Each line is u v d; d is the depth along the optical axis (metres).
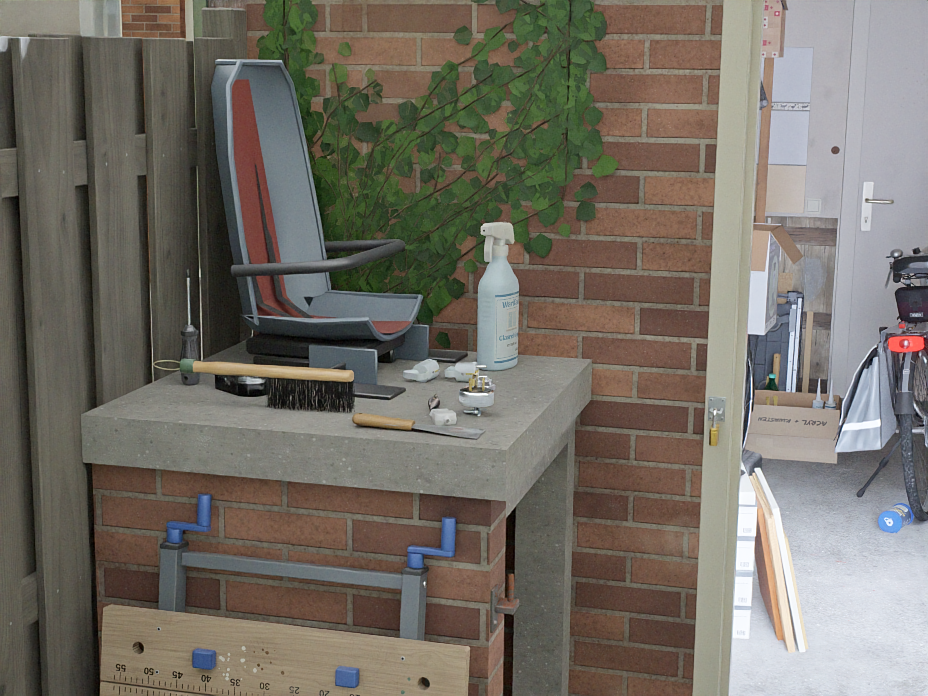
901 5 7.496
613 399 2.916
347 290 3.016
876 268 7.766
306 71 2.957
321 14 2.927
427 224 2.945
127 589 2.510
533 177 2.870
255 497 2.413
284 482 2.394
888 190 7.678
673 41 2.757
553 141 2.847
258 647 2.367
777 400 6.945
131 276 2.573
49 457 2.352
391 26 2.895
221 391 2.610
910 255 5.932
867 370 5.675
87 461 2.450
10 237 2.269
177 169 2.717
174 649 2.406
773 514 4.487
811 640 4.658
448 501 2.324
